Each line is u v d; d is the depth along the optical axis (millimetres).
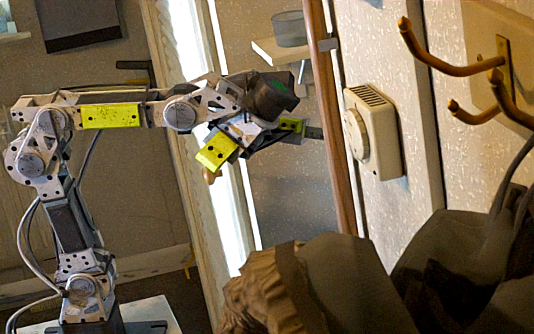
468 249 702
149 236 3986
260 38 2002
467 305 700
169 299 3846
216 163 1641
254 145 1666
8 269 3899
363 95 1167
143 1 2760
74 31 3591
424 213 1133
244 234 2201
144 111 1629
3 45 3598
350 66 1250
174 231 4003
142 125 1645
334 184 1338
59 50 3595
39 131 1649
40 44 3641
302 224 2158
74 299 1768
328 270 637
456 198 1029
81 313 1778
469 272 690
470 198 993
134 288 3957
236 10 1972
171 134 2906
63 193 1698
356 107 1164
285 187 2120
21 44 3624
